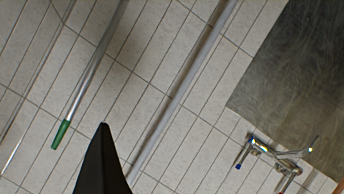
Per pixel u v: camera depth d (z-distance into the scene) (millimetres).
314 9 744
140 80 735
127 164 760
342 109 784
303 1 739
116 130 746
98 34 713
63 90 723
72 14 703
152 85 740
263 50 746
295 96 769
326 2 744
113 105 738
